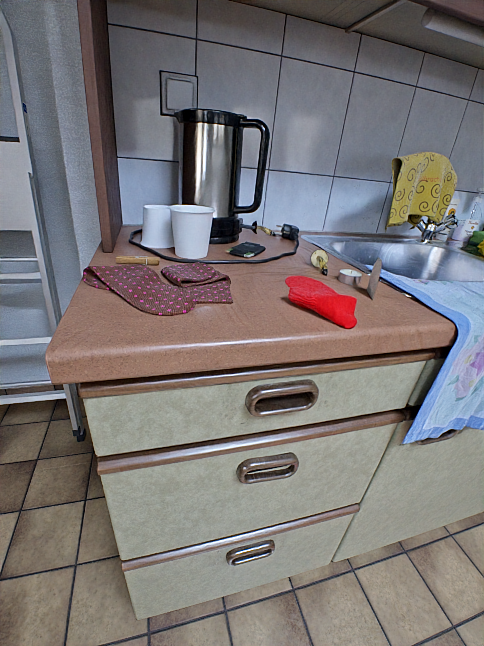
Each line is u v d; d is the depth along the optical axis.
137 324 0.341
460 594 0.864
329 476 0.555
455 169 0.961
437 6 0.458
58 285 1.195
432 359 0.472
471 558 0.955
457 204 0.995
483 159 0.970
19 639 0.702
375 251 0.886
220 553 0.589
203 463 0.440
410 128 0.858
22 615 0.743
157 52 0.633
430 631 0.783
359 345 0.382
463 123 0.892
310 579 0.879
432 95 0.828
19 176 0.901
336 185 0.883
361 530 0.723
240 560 0.607
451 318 0.424
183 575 0.594
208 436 0.415
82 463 1.150
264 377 0.382
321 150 0.824
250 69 0.692
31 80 0.885
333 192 0.891
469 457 0.692
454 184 0.846
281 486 0.527
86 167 0.707
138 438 0.383
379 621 0.800
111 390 0.331
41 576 0.822
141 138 0.702
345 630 0.777
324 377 0.421
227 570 0.634
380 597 0.849
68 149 0.681
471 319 0.428
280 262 0.605
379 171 0.897
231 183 0.649
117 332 0.322
